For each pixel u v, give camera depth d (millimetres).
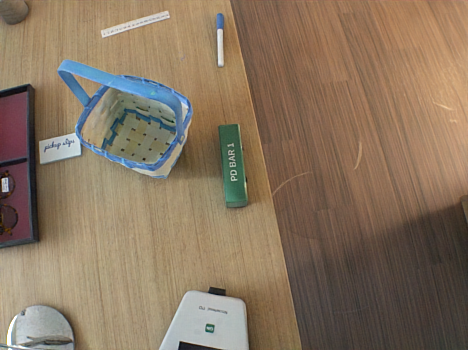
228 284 675
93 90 785
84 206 716
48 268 683
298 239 1442
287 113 1586
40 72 800
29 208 687
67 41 822
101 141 715
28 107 746
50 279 677
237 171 681
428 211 1467
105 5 849
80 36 825
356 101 1601
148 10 842
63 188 726
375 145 1545
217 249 693
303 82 1627
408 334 1337
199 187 725
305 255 1425
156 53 808
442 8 1753
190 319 607
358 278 1399
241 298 668
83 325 655
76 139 746
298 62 1655
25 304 664
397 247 1429
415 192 1489
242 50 1673
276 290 672
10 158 738
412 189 1493
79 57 809
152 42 817
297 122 1575
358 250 1428
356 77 1634
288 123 1574
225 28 825
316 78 1632
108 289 673
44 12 849
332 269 1409
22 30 835
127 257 689
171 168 736
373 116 1582
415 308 1363
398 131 1563
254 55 1666
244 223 706
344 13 1733
